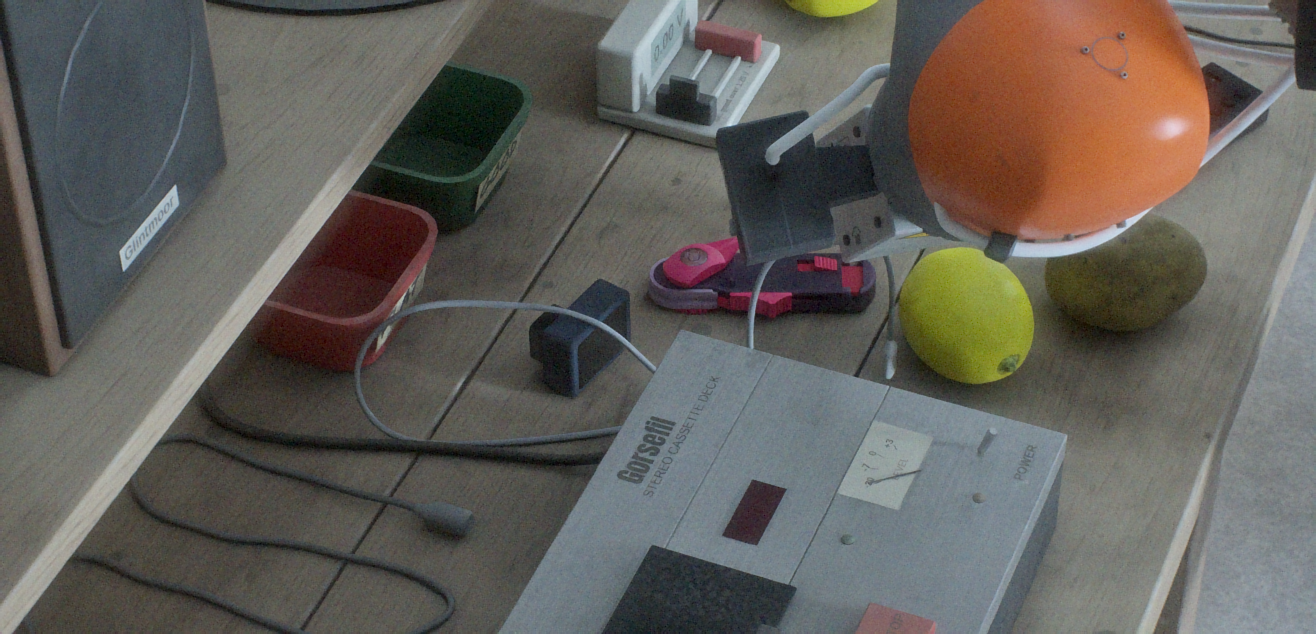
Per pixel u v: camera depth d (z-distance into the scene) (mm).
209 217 1369
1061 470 1633
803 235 1437
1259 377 3023
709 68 1986
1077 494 1705
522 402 1767
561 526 1691
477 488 1714
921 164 1335
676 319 1820
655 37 1943
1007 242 1322
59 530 1222
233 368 1790
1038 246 1334
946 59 1292
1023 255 1331
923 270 1756
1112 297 1767
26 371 1293
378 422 1740
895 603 1530
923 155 1325
